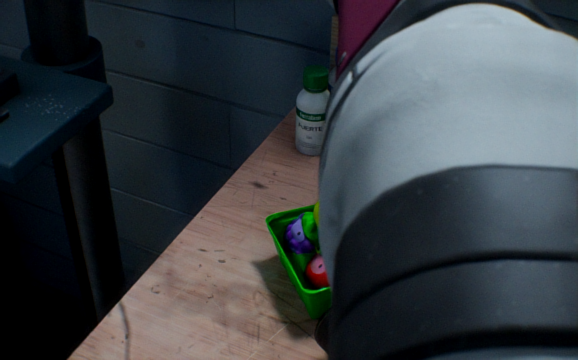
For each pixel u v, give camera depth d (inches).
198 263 30.87
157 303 29.10
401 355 3.30
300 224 29.44
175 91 50.61
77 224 49.78
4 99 37.95
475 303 3.26
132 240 61.49
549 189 3.64
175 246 31.64
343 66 6.79
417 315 3.35
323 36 43.29
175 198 56.41
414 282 3.48
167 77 50.26
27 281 73.05
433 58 4.33
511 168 3.74
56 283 70.65
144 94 52.02
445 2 5.46
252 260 31.04
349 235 4.08
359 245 3.91
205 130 51.33
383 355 3.36
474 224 3.53
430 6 5.51
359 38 6.82
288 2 43.06
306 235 29.09
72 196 48.37
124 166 57.03
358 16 7.45
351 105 4.64
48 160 60.91
